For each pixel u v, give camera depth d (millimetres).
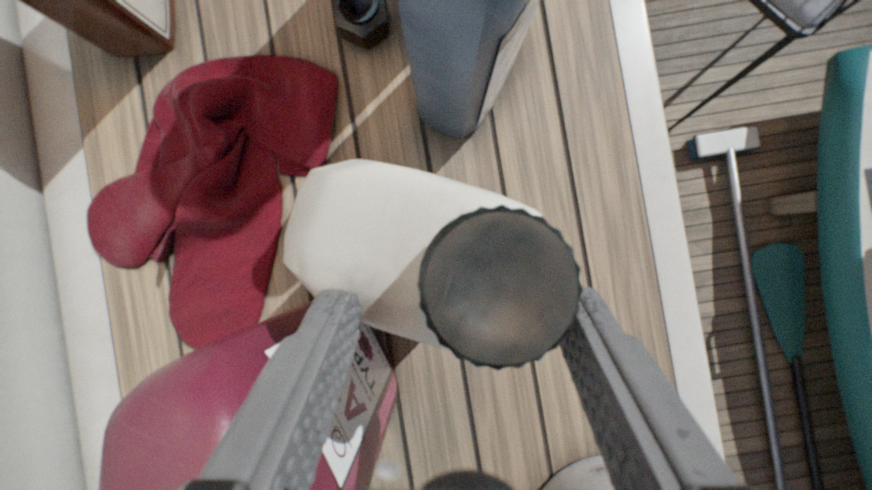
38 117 321
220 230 305
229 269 309
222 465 58
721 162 1211
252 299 308
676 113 1215
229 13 315
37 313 304
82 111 315
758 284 1186
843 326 985
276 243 310
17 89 317
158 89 315
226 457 60
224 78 291
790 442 1195
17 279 294
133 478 113
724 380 1200
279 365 78
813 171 1207
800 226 1205
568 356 95
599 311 92
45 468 292
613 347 80
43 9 252
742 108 1214
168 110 302
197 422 117
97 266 319
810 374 1197
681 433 61
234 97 295
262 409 68
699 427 63
